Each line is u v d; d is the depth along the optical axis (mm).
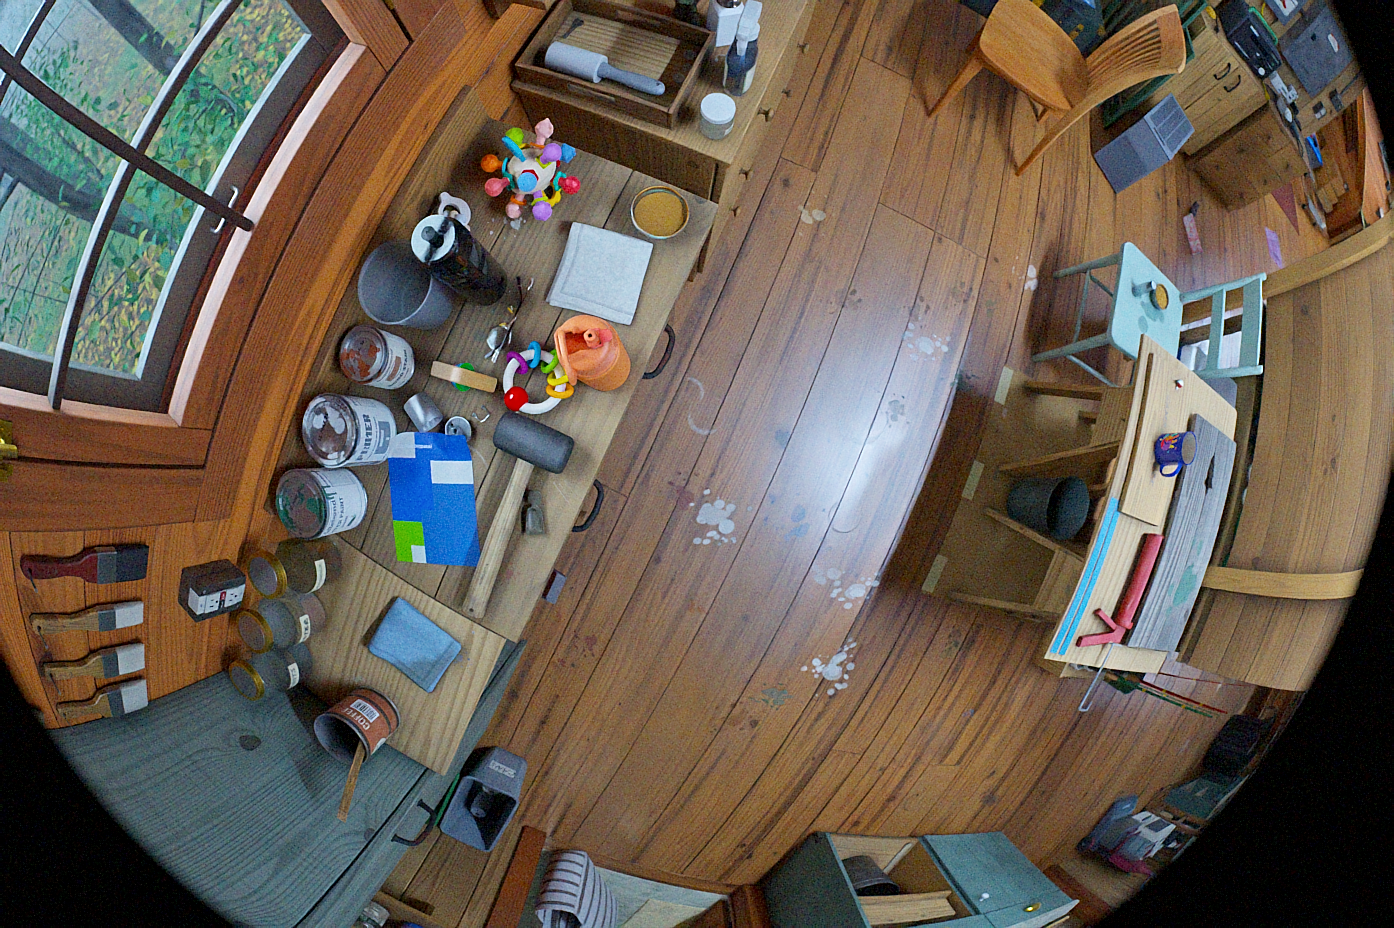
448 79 756
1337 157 1538
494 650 731
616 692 1498
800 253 1767
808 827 1360
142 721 310
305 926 158
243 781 374
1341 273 514
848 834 1338
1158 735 1281
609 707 1486
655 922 1226
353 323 761
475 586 727
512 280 841
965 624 1521
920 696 1471
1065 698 1420
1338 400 475
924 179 1822
